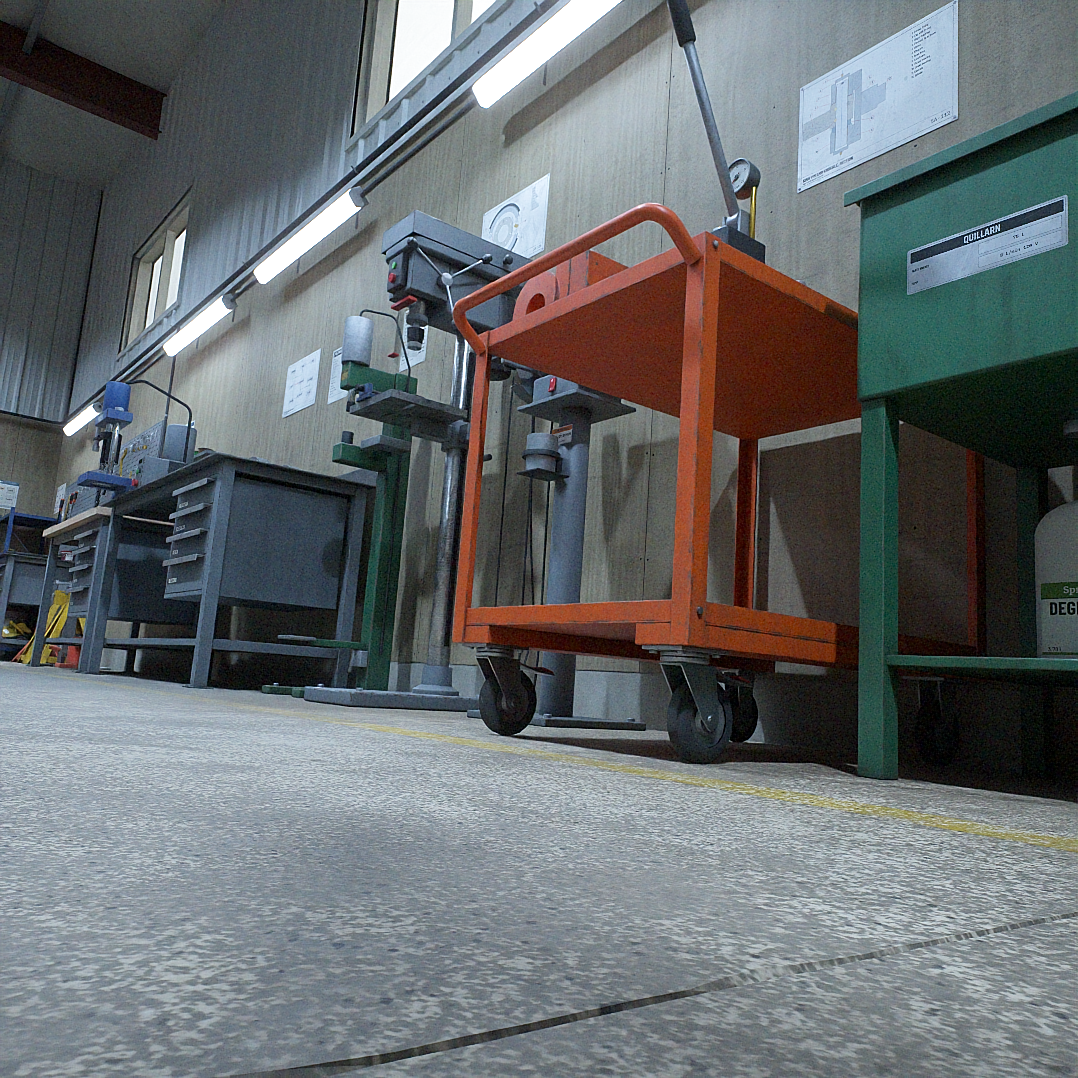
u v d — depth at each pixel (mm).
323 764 936
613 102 3060
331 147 5120
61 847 453
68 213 10446
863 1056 254
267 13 6491
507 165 3540
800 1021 278
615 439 2776
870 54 2251
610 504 2746
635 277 1472
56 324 10266
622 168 2964
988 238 1270
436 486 3580
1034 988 333
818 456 2181
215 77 7400
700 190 2655
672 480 2555
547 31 3154
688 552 1278
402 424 3073
